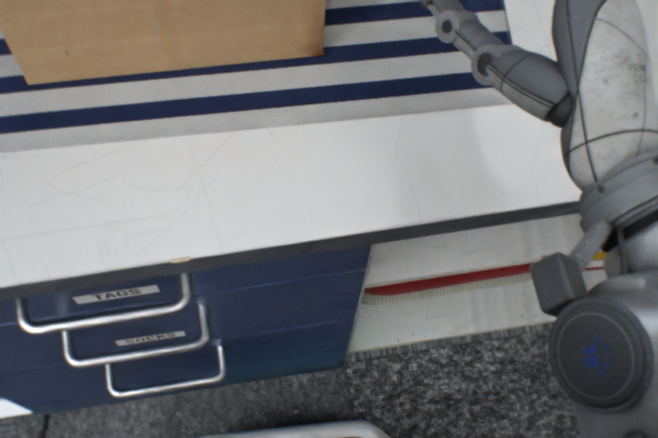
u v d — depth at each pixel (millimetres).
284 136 786
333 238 765
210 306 1015
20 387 1273
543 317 1555
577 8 537
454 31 595
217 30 753
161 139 784
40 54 756
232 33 759
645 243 514
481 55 579
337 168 780
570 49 538
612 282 480
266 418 1614
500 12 817
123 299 932
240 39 767
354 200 773
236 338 1193
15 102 789
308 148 784
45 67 772
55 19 716
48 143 779
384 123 790
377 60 802
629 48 546
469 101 793
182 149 782
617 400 450
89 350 1125
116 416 1612
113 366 1238
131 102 789
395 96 793
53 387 1310
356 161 781
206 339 995
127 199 771
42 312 931
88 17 718
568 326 465
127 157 780
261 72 798
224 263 783
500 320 1553
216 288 949
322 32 771
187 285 835
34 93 791
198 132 783
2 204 768
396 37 808
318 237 765
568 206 784
